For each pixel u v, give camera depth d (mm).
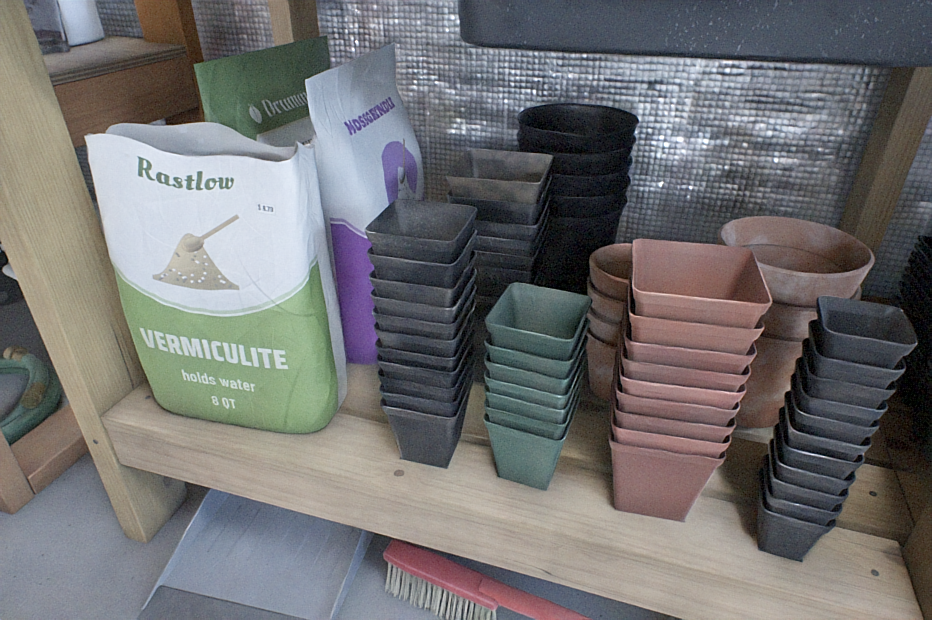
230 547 887
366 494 696
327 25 1132
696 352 517
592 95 1049
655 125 1043
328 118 699
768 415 742
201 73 730
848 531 632
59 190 677
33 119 639
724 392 531
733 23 477
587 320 628
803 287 628
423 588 805
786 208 1043
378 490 683
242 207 623
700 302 494
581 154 813
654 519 642
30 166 643
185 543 877
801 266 740
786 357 672
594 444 734
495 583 766
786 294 638
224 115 762
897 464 714
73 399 770
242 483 758
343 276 784
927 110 818
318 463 707
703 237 1110
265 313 656
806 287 627
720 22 479
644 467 599
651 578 623
